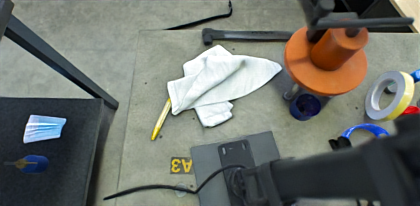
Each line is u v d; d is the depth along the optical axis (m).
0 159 0.999
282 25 1.488
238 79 0.578
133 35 1.458
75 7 1.533
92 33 1.462
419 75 0.487
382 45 0.622
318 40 0.474
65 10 1.524
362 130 0.541
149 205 0.484
